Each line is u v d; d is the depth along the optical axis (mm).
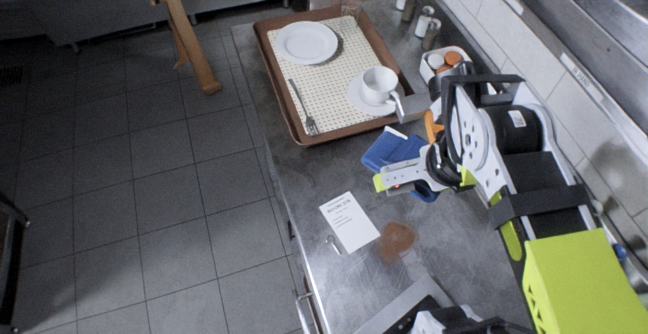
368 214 780
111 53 2281
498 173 305
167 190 1797
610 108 644
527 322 677
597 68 673
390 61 1010
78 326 1450
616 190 706
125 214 1723
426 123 486
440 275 719
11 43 2309
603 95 651
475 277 720
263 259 1639
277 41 1015
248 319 1507
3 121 1977
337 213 777
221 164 1886
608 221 726
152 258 1621
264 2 2592
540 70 821
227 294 1555
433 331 497
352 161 849
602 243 269
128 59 2255
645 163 607
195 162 1886
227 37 2387
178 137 1963
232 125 2019
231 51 2320
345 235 752
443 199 807
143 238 1666
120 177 1824
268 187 1828
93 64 2227
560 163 307
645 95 601
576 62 689
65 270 1567
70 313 1474
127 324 1470
